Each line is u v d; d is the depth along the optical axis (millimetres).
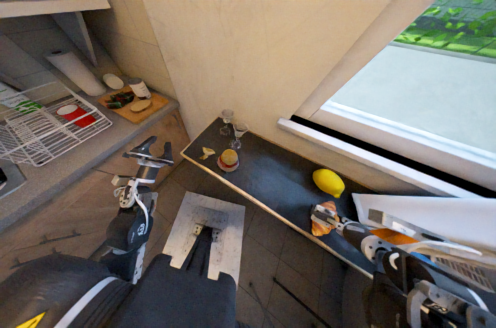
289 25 241
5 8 301
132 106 636
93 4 406
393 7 190
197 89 551
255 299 835
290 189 409
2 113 574
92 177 562
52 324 101
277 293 855
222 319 114
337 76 285
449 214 253
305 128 386
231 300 143
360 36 226
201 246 365
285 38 259
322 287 881
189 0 304
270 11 241
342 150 347
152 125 704
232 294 154
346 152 345
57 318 103
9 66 531
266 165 457
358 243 228
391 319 167
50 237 542
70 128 573
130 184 310
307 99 360
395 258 178
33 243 497
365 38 225
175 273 163
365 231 234
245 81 387
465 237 228
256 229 1070
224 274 191
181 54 448
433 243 160
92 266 146
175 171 1357
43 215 475
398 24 198
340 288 881
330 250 320
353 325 466
